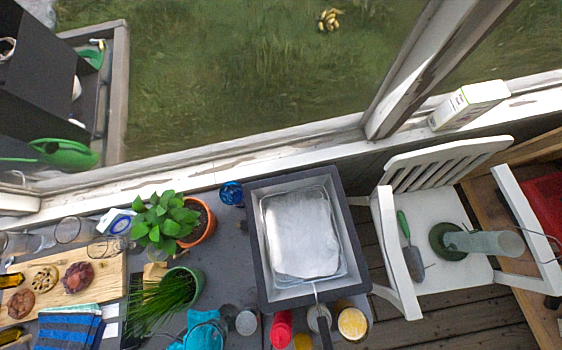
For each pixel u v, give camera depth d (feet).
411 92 1.674
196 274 2.056
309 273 2.047
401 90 1.701
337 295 1.624
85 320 2.215
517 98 2.548
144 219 1.640
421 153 2.385
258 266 1.728
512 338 3.886
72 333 2.186
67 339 2.173
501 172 2.668
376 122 2.217
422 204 3.373
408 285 2.452
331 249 2.113
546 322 3.282
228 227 2.486
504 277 2.904
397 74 1.708
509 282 2.849
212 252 2.414
